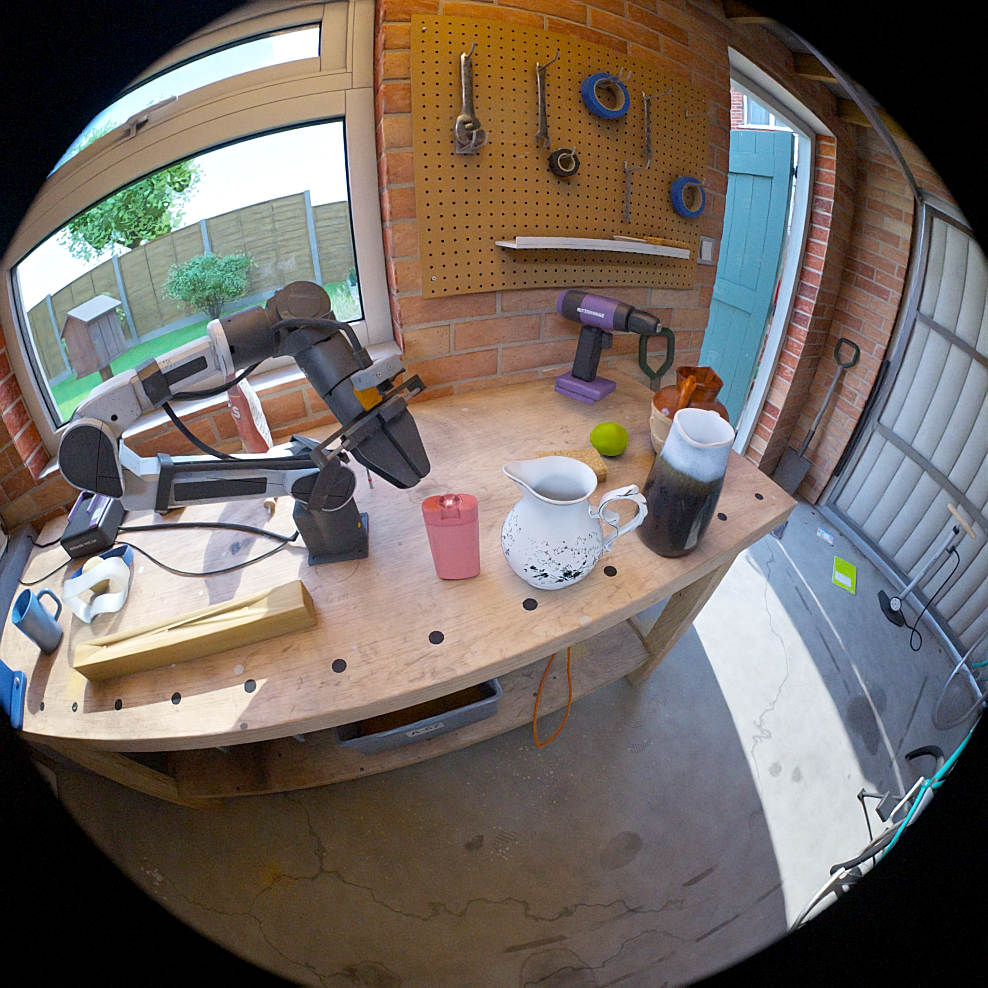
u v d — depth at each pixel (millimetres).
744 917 398
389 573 487
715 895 510
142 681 314
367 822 788
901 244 797
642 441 721
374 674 375
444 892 628
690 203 740
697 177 693
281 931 408
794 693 1005
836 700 926
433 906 587
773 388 1626
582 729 1040
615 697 1118
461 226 626
